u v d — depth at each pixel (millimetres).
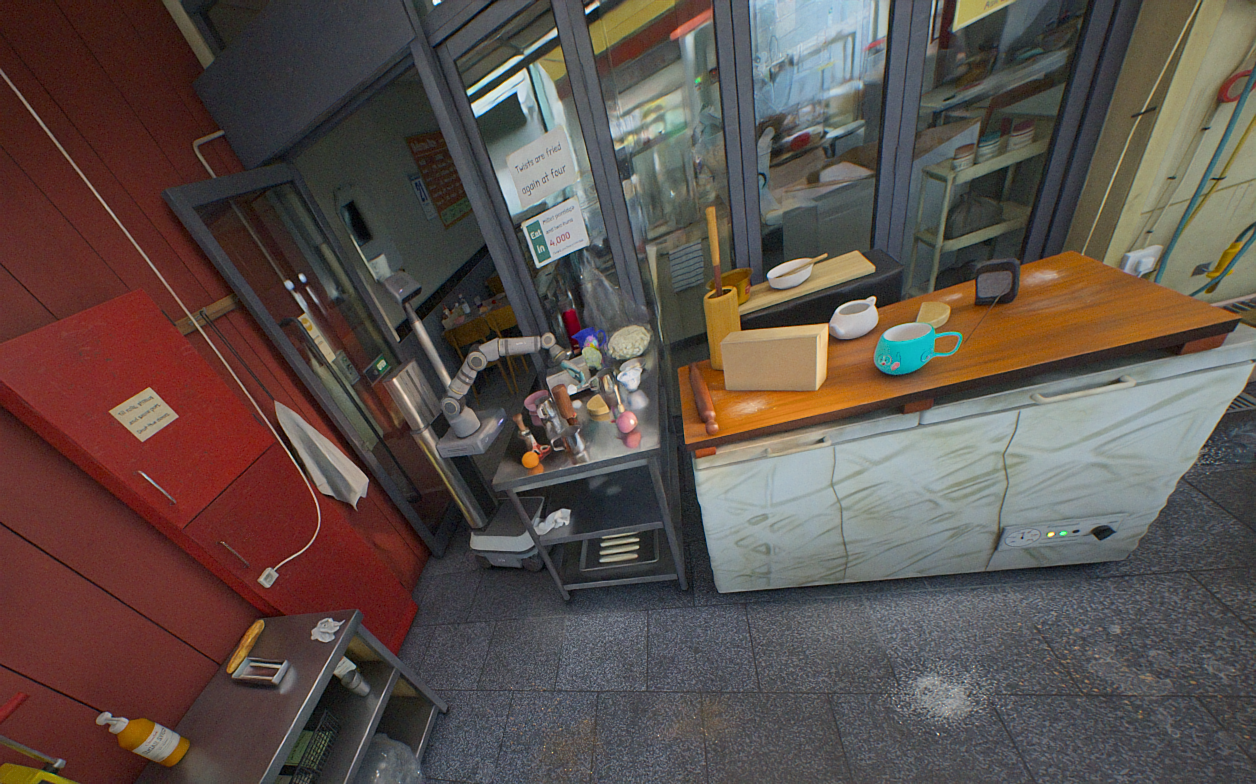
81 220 1535
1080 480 1220
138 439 1483
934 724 1303
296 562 1958
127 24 1763
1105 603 1339
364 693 1720
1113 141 1579
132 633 1499
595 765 1615
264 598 1810
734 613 1816
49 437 1348
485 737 1881
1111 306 1078
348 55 1788
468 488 2431
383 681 1746
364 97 1997
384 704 1692
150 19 1849
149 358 1547
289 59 1835
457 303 5012
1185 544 1362
